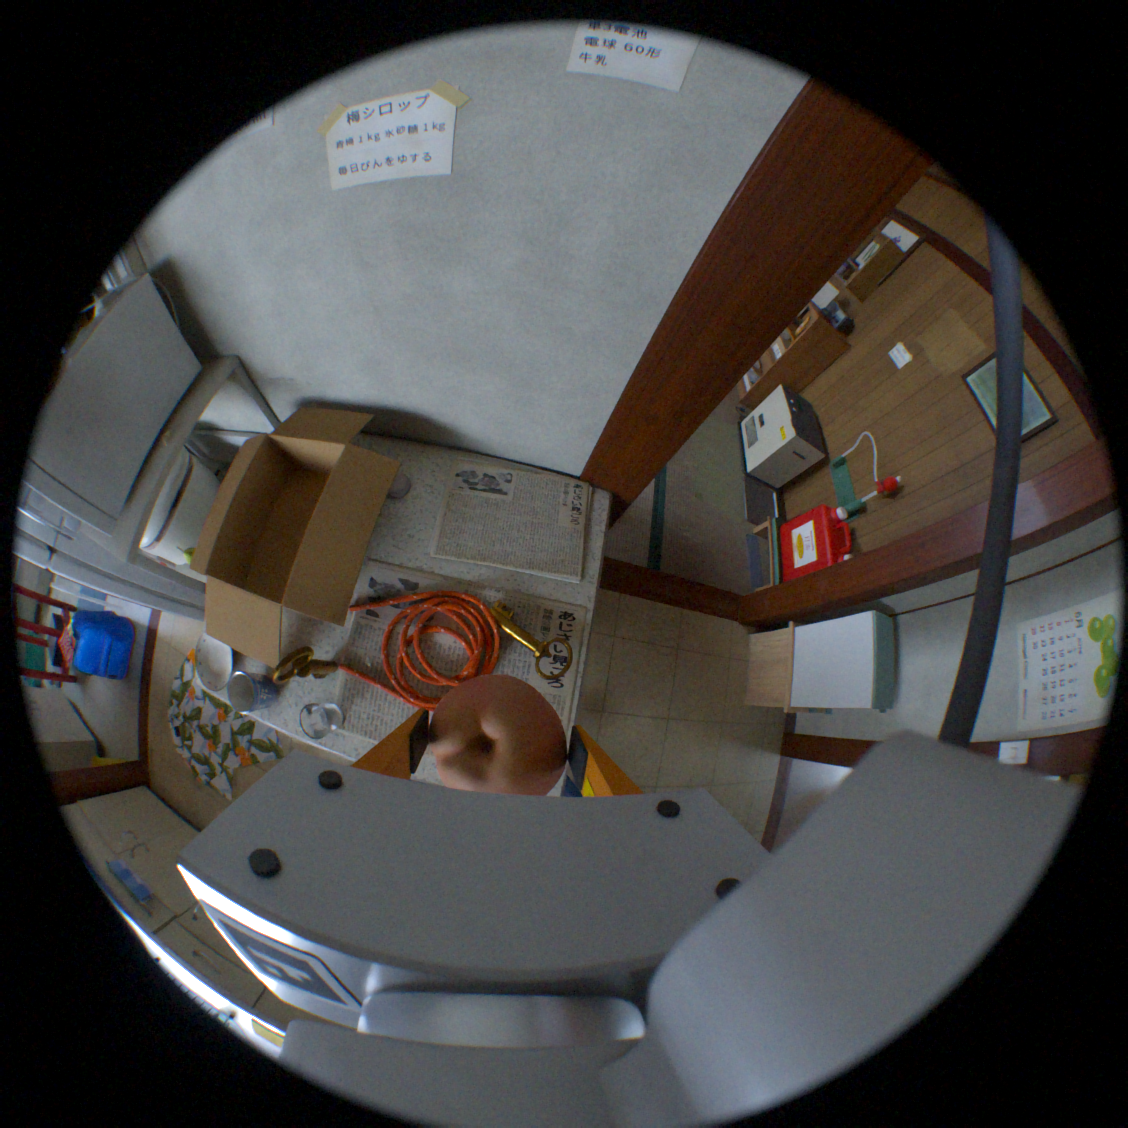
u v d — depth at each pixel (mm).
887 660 793
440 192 158
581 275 259
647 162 123
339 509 412
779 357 1494
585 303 294
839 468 1347
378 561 517
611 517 766
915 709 743
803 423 1384
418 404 492
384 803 57
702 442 1722
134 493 211
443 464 587
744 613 1452
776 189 107
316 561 386
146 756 566
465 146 110
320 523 394
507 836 57
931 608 771
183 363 222
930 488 799
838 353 1263
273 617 352
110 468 140
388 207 163
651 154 114
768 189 110
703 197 145
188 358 228
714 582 1500
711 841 58
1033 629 301
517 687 170
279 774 51
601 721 1226
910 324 719
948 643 666
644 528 1476
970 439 562
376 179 124
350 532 419
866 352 1069
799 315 1573
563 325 329
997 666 432
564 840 58
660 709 1291
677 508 1551
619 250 223
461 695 161
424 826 54
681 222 178
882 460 1063
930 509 803
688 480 1616
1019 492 263
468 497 577
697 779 1250
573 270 254
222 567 360
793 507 1707
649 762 1225
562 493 622
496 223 201
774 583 1424
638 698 1281
